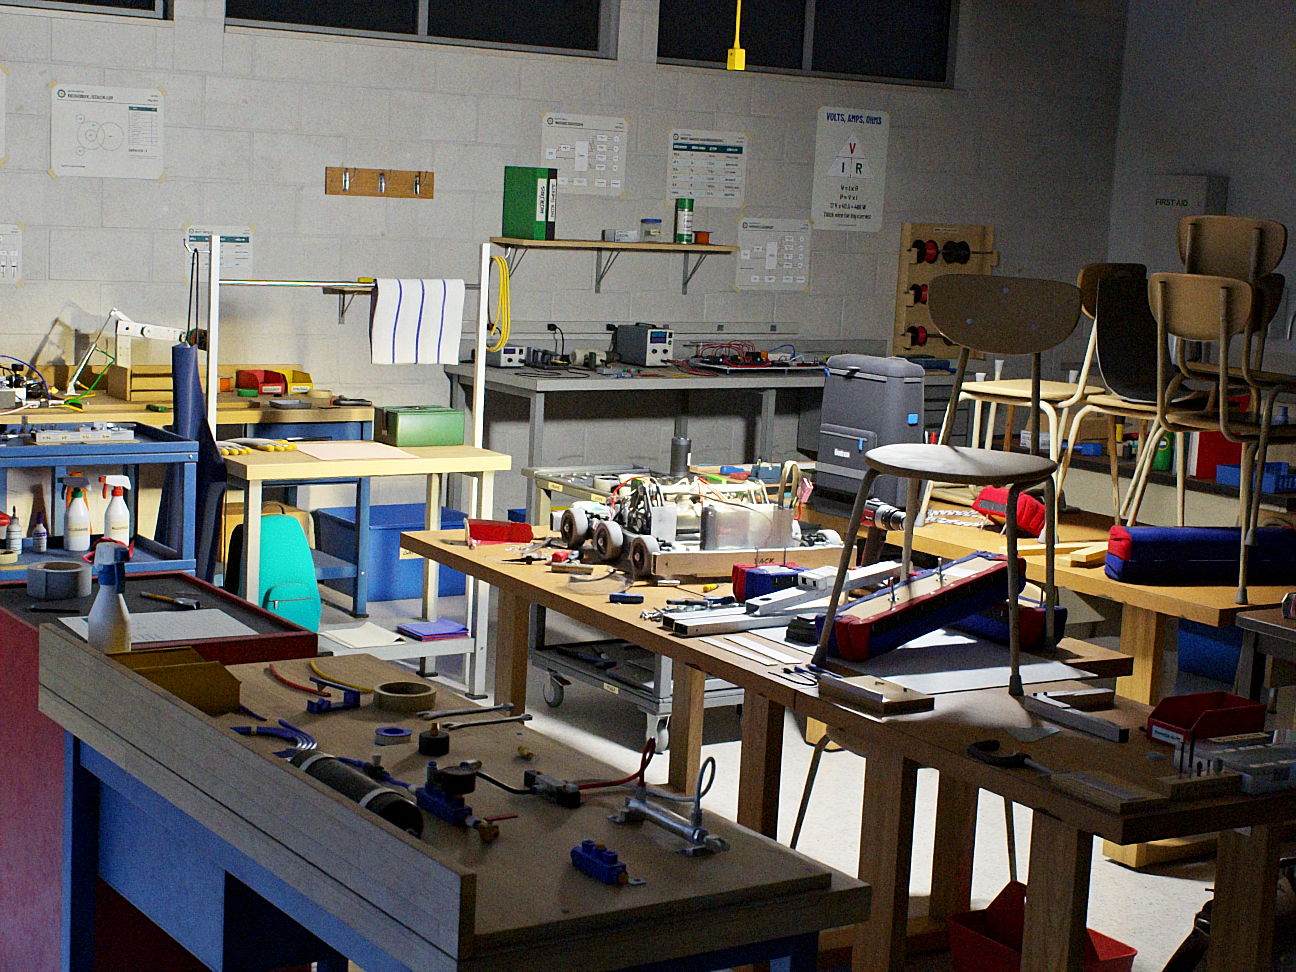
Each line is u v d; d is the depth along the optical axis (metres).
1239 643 7.721
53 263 7.997
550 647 6.990
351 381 8.753
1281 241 5.237
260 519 6.452
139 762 2.910
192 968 3.543
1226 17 10.356
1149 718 3.902
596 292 9.339
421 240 8.838
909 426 6.174
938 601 4.504
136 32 8.043
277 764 2.545
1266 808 3.567
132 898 3.147
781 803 5.980
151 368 8.243
